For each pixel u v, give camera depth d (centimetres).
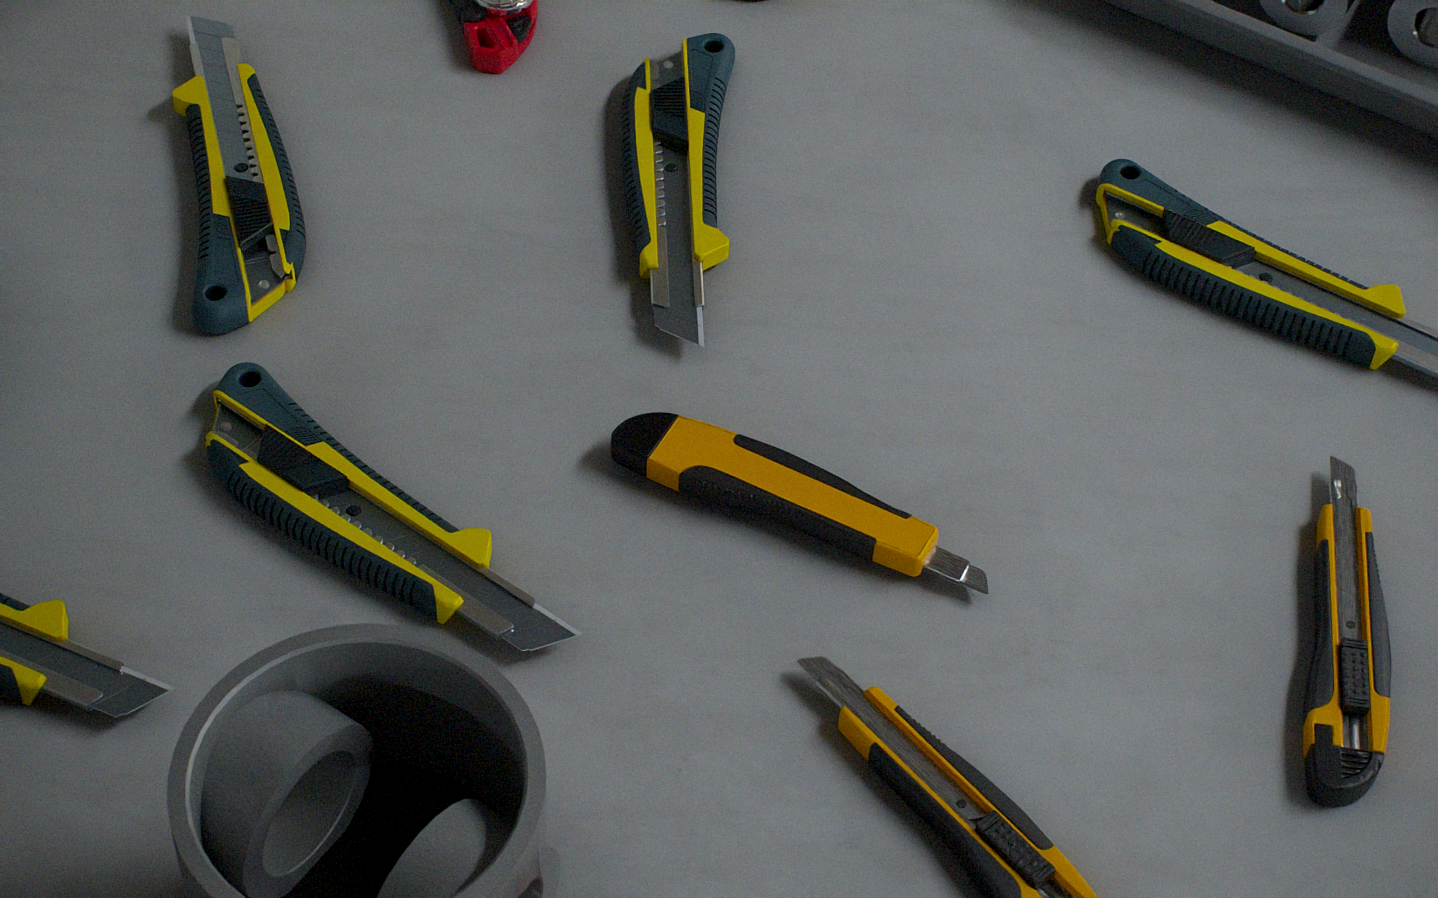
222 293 93.8
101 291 94.9
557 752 82.3
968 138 102.0
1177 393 93.5
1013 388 93.3
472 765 75.3
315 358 93.1
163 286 95.1
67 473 89.1
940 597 87.0
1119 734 83.6
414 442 90.6
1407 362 93.8
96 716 82.6
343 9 105.8
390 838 75.4
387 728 75.5
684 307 94.2
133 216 97.5
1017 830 79.7
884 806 81.4
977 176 100.6
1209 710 84.3
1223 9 103.1
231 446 88.5
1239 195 100.4
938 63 104.9
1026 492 90.1
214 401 90.9
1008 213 99.3
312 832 74.7
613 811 81.0
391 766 77.0
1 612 83.6
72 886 78.5
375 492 87.4
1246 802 82.0
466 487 89.4
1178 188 100.5
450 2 106.3
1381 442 92.3
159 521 87.9
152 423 90.8
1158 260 96.3
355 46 104.3
